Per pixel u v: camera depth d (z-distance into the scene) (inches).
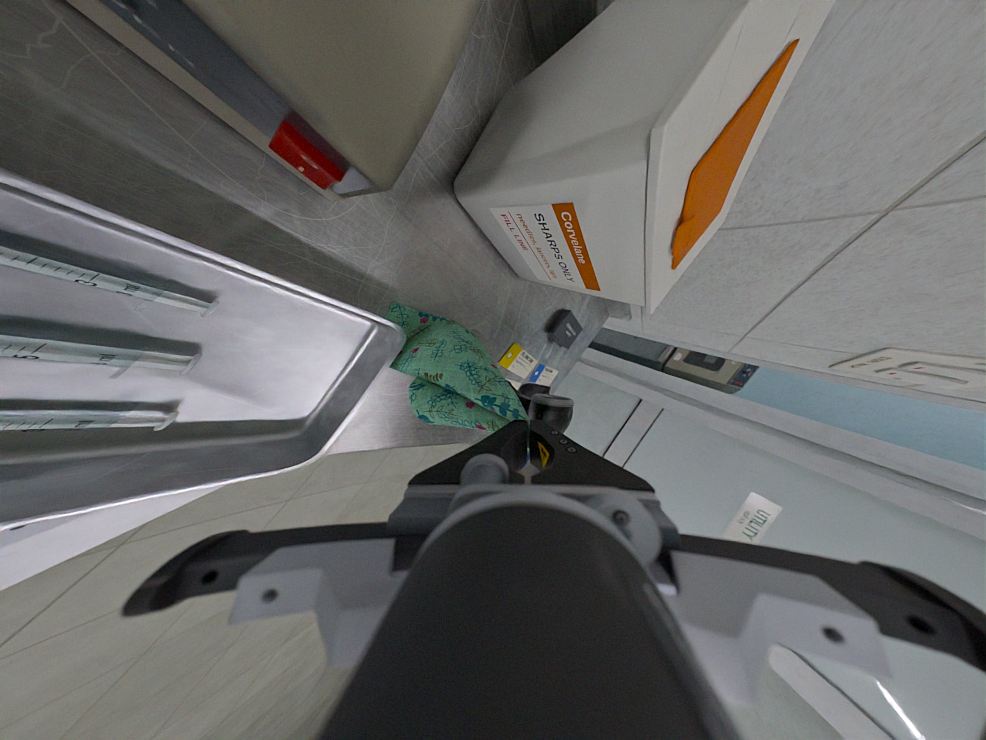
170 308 6.06
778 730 57.67
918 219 9.37
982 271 10.33
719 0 4.25
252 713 66.62
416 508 2.72
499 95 8.57
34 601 32.52
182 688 50.31
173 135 5.39
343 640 1.99
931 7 6.71
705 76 3.91
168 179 5.49
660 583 2.45
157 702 48.70
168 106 5.31
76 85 4.95
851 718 39.76
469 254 10.19
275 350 7.41
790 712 57.42
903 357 15.00
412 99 3.94
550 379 22.42
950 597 2.41
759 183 9.66
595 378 66.90
